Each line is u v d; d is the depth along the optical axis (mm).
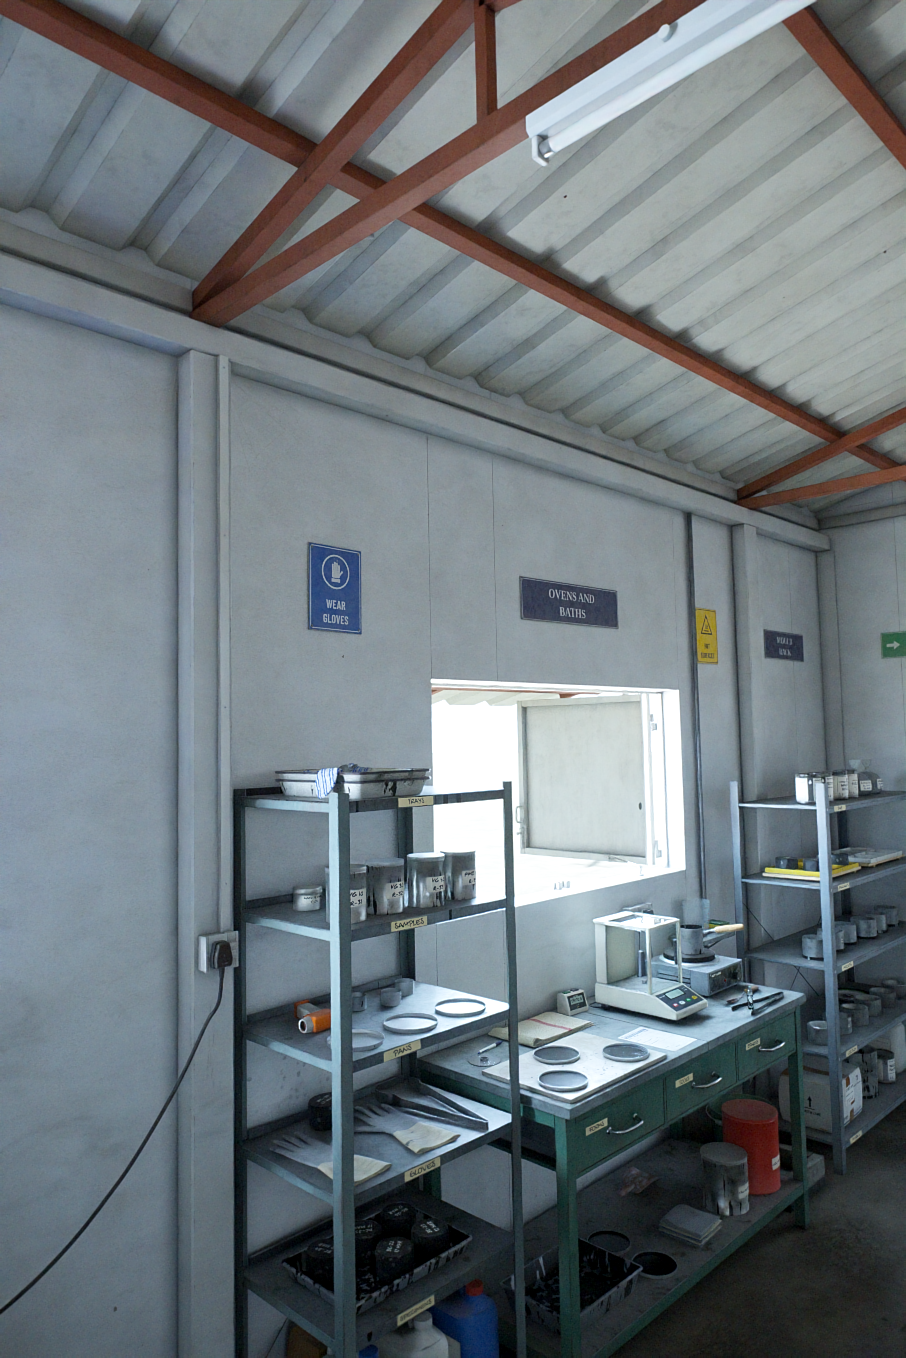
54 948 2130
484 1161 3081
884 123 2371
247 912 2414
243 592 2553
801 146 2481
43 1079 2094
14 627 2112
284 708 2625
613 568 3839
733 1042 3135
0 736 2075
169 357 2436
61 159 2089
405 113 2117
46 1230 2078
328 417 2807
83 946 2178
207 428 2413
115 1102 2208
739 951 4184
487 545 3287
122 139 2036
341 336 2864
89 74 1875
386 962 2834
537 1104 2536
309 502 2735
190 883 2304
